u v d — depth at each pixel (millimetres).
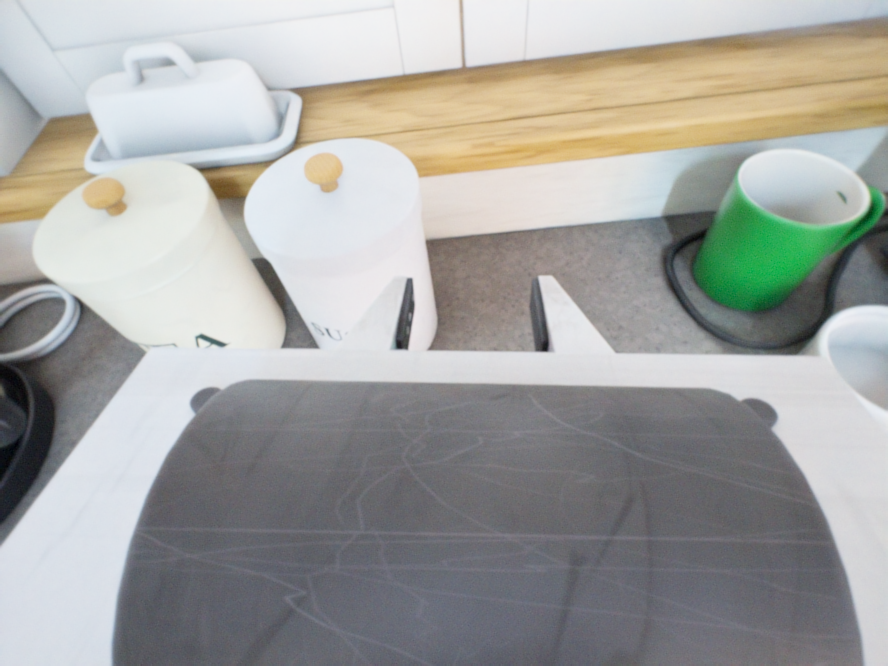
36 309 455
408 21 363
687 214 445
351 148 305
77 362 415
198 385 90
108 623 60
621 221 448
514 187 414
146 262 267
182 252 279
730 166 407
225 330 337
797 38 382
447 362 92
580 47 385
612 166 401
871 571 61
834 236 305
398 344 137
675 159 398
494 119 360
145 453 79
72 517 71
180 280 289
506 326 393
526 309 401
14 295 449
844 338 342
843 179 327
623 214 447
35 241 285
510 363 91
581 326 132
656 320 383
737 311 380
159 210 287
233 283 327
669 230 435
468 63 391
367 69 391
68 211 295
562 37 378
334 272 267
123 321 300
